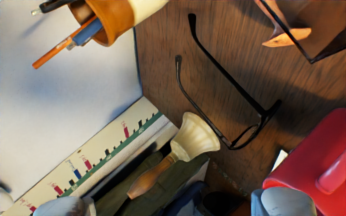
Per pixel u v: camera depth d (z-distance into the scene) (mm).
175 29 531
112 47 663
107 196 973
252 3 383
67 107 686
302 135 468
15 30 483
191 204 1788
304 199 93
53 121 684
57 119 689
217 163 748
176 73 567
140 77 813
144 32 611
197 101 631
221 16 434
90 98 723
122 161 1070
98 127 826
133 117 922
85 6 452
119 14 408
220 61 498
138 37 640
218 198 1983
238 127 582
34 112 626
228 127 608
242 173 687
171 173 1107
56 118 684
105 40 444
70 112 705
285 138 502
